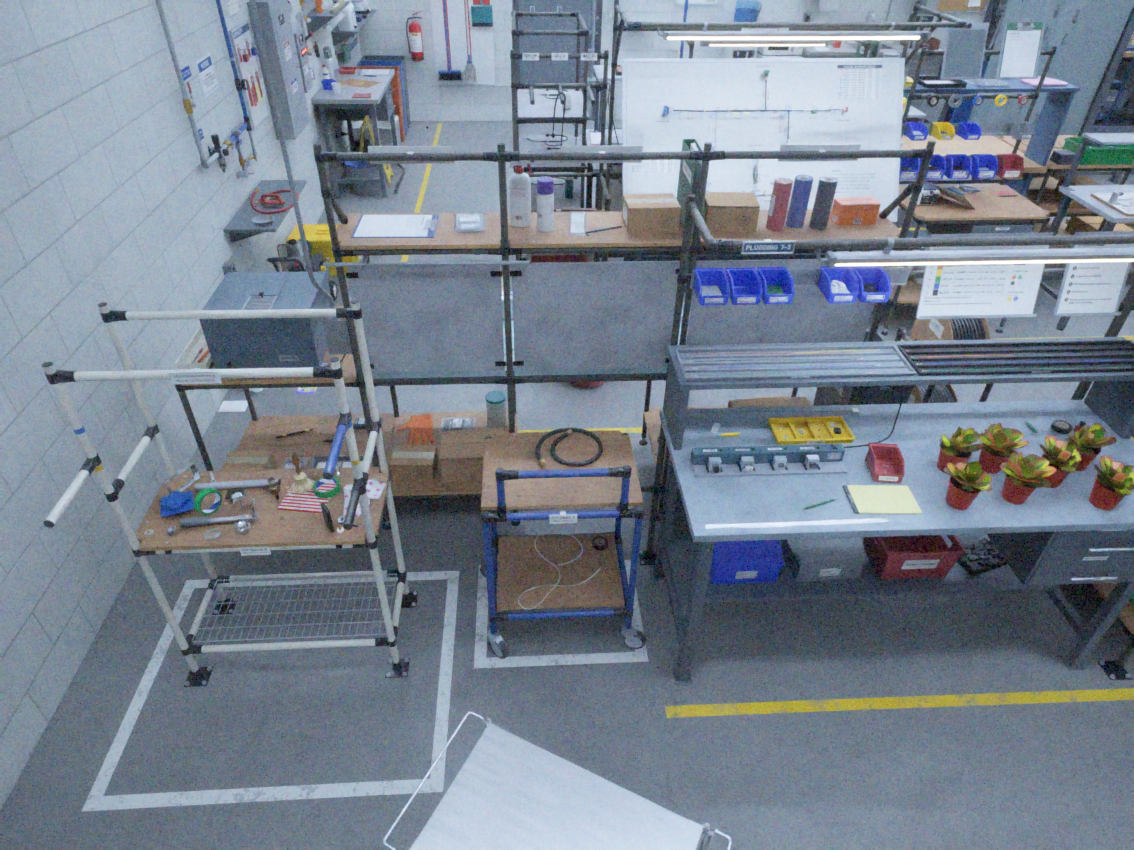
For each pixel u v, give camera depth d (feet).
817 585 10.540
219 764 9.053
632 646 10.401
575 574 10.407
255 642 10.447
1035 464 8.392
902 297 17.056
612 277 9.821
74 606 10.028
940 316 8.981
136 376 7.072
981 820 8.647
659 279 9.877
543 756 6.333
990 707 9.797
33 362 9.312
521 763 6.283
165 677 9.993
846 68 15.636
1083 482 8.864
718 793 8.842
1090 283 8.998
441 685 9.936
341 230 9.584
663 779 8.966
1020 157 16.793
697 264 9.775
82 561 10.226
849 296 8.565
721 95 15.571
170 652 10.304
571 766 6.267
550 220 9.539
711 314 10.244
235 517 8.709
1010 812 8.726
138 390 8.555
